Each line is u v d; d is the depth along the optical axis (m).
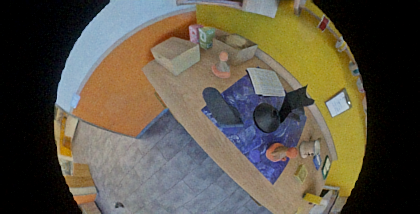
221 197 0.981
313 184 0.238
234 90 0.374
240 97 0.365
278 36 0.264
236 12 0.287
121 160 1.038
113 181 0.886
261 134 0.323
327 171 0.236
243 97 0.365
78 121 1.105
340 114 0.163
